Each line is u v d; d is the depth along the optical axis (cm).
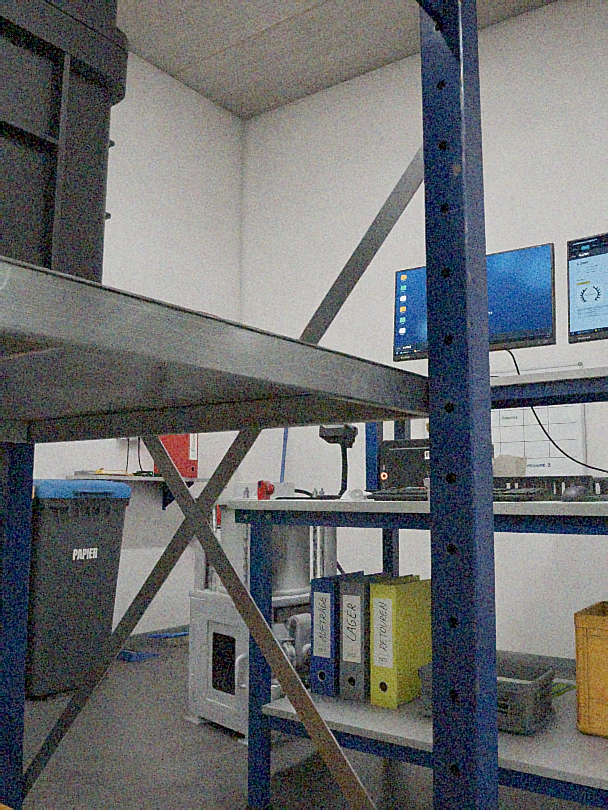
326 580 204.7
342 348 448.2
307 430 457.7
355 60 445.7
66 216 38.4
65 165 38.5
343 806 196.5
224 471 69.3
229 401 67.1
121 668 352.3
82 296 29.0
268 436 476.1
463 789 48.1
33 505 295.7
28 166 36.7
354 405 59.2
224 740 250.0
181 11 398.8
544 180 381.6
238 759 231.9
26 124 36.7
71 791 204.3
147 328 31.7
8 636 82.9
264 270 493.4
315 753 237.8
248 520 200.3
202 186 480.0
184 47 432.3
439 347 52.7
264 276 492.8
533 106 389.4
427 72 55.7
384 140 445.6
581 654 167.7
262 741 190.2
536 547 364.4
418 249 423.3
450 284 52.7
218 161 494.7
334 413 60.3
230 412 67.2
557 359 368.0
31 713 277.2
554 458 362.5
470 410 50.8
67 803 196.1
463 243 52.4
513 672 186.6
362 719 179.2
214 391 60.5
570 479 182.6
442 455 51.7
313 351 41.8
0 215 35.2
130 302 31.0
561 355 367.0
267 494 206.6
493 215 397.1
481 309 53.2
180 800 199.6
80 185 39.2
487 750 48.9
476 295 52.7
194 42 427.4
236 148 511.2
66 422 82.2
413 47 431.7
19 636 84.0
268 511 196.5
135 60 438.8
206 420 69.0
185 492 71.8
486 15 400.8
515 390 210.5
